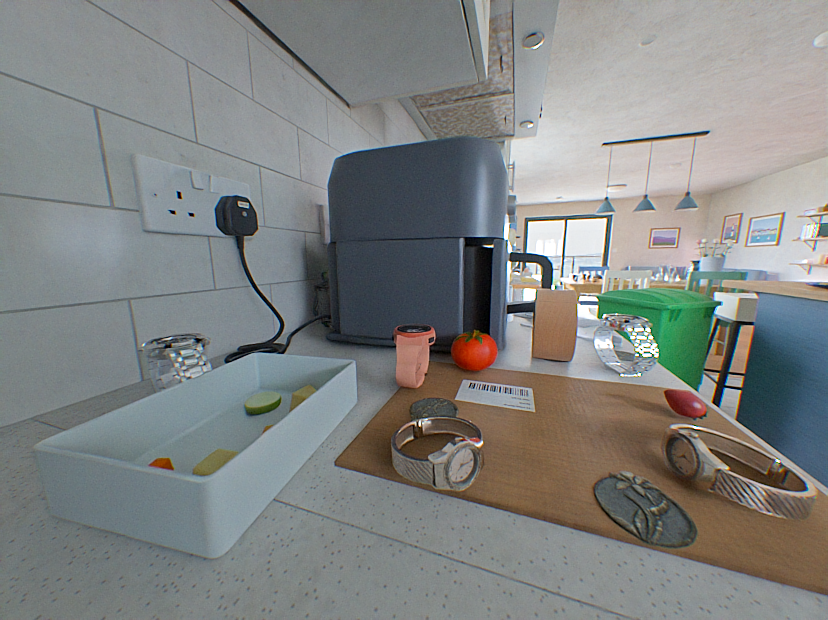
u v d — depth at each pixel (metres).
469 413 0.260
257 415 0.260
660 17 1.615
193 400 0.240
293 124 0.546
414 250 0.397
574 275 3.377
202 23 0.384
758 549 0.138
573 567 0.134
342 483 0.185
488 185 0.366
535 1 0.612
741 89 2.315
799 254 4.187
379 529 0.153
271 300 0.516
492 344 0.348
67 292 0.280
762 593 0.123
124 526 0.147
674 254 6.520
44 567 0.135
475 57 0.541
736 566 0.131
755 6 1.547
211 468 0.166
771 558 0.134
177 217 0.359
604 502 0.164
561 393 0.297
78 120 0.281
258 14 0.441
